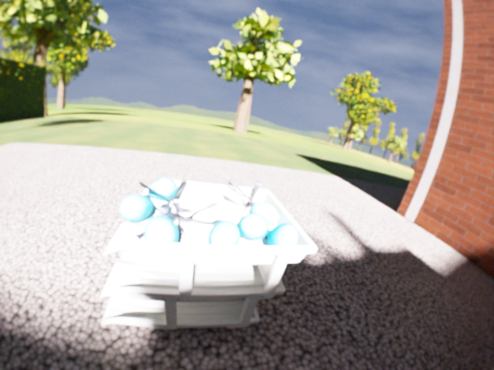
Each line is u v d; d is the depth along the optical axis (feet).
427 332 1.272
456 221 3.240
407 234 3.676
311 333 1.373
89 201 2.628
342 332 1.384
